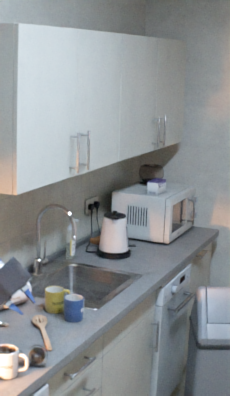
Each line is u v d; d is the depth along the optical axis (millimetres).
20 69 2274
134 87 3224
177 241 3739
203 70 4009
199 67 4016
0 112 2320
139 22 4023
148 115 3441
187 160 4166
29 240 3118
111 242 3368
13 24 2232
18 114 2301
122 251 3389
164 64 3570
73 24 3259
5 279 1746
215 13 3906
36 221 3034
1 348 2120
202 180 4148
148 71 3368
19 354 2085
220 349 3029
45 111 2469
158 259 3398
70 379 2336
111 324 2613
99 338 2621
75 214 3529
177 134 3909
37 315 2566
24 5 2829
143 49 3271
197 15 3956
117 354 2825
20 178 2367
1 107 2315
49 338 2406
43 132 2475
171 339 3422
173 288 3288
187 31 4004
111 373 2789
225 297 3122
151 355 3254
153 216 3647
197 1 3939
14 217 2970
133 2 3902
